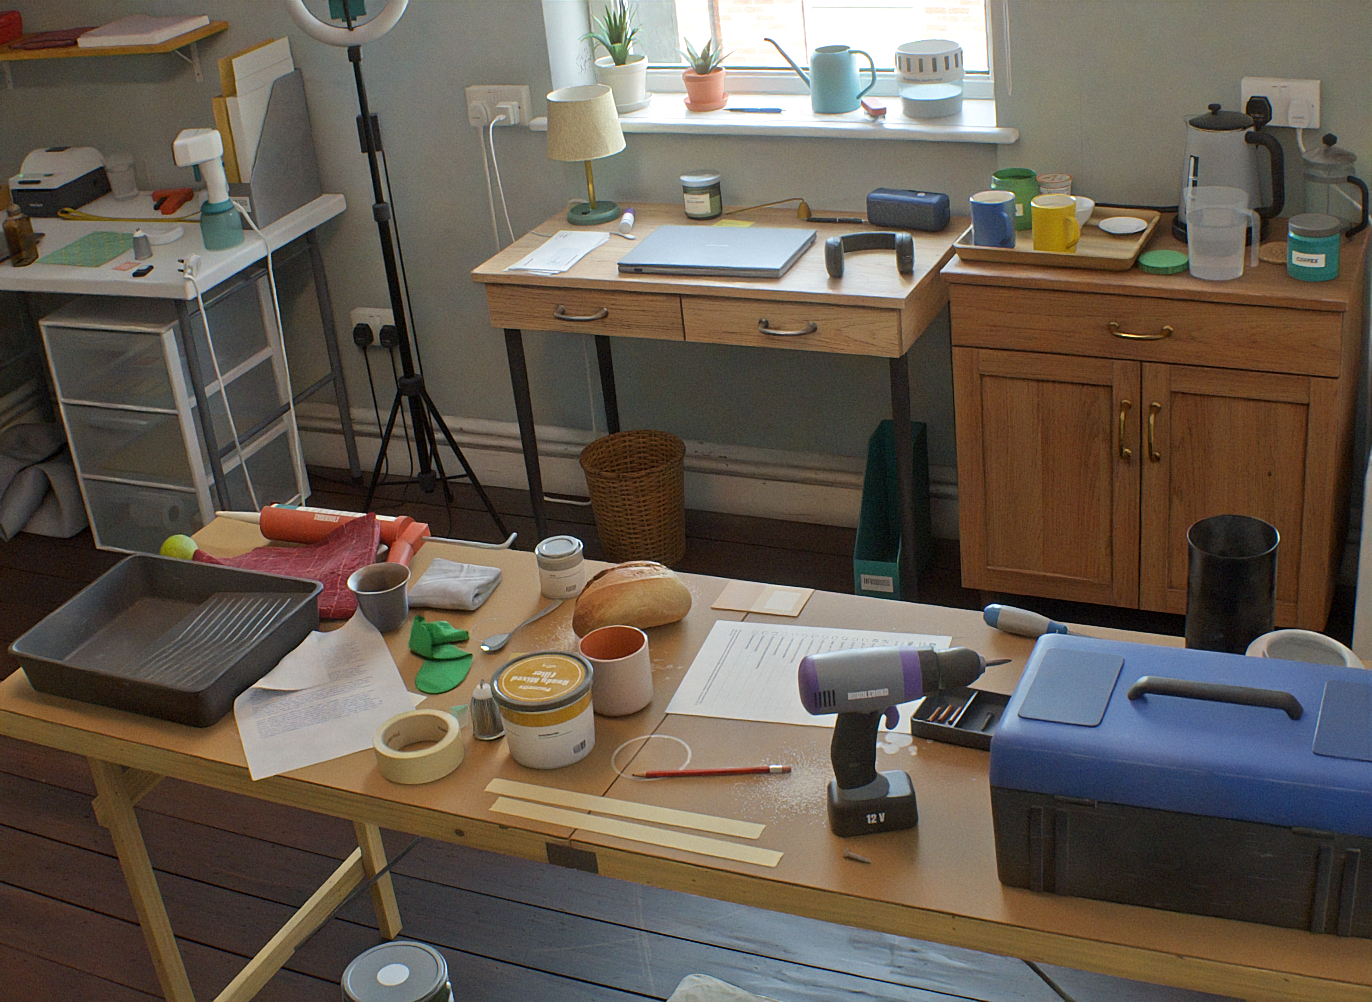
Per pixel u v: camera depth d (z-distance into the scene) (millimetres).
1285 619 3255
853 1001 2709
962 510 3444
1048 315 3191
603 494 3897
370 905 3033
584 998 2776
